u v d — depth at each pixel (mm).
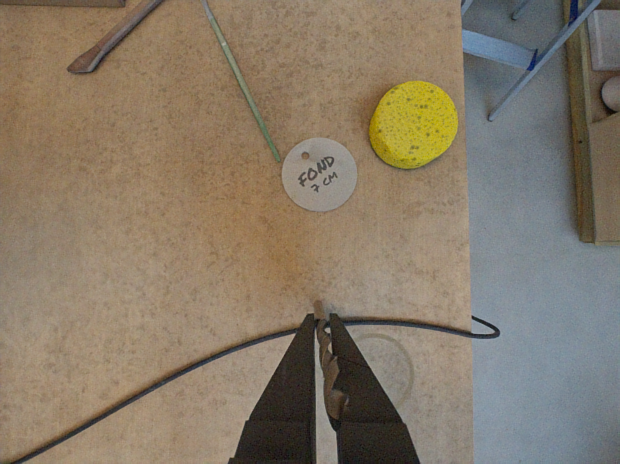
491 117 985
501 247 974
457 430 185
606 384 940
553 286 964
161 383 181
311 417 92
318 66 203
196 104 201
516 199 986
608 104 872
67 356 188
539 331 953
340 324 139
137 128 200
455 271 193
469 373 188
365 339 189
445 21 206
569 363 945
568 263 970
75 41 204
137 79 202
